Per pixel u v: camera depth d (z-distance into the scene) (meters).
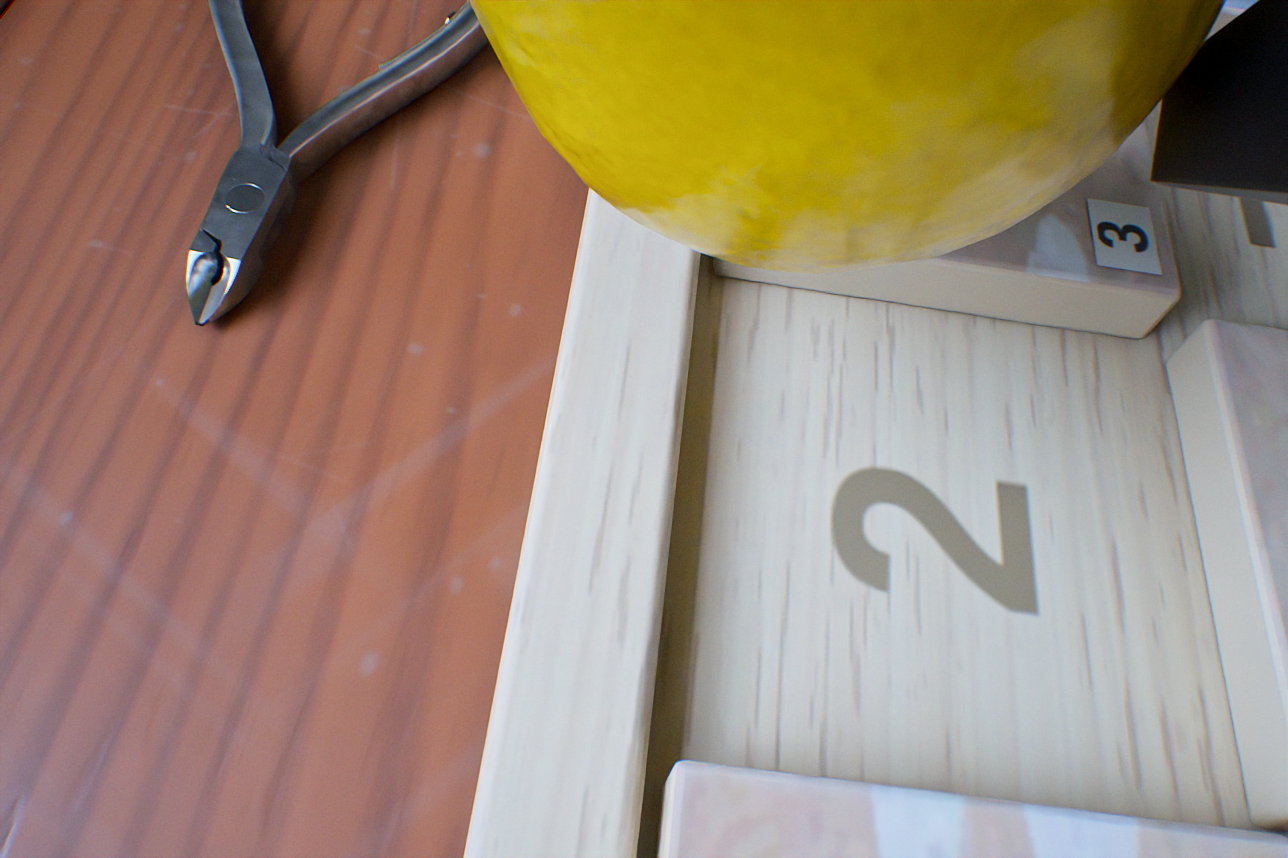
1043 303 0.137
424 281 0.140
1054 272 0.133
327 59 0.159
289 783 0.106
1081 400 0.137
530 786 0.096
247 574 0.116
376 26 0.164
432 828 0.105
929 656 0.116
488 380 0.133
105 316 0.131
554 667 0.102
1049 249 0.135
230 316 0.133
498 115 0.157
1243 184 0.075
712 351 0.134
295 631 0.114
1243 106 0.076
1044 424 0.134
